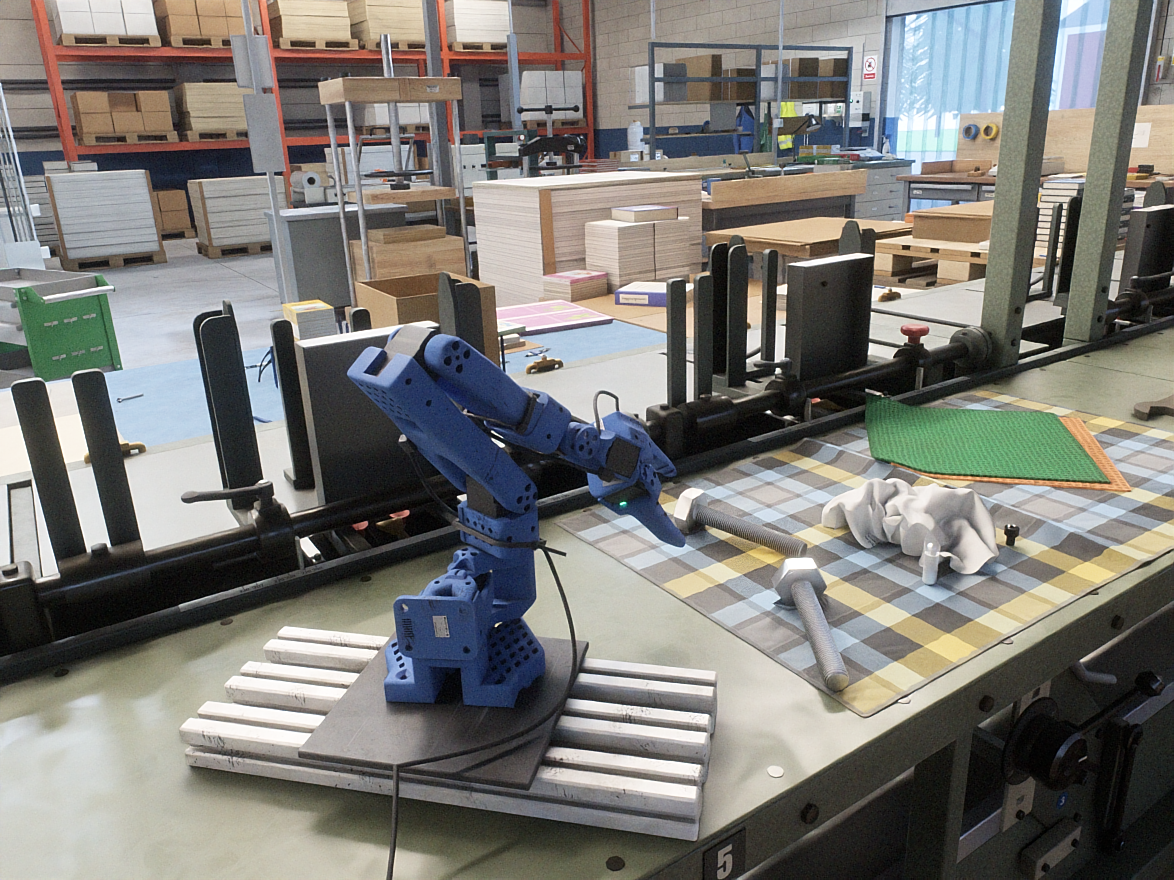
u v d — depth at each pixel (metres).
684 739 0.530
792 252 3.936
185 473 1.079
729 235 4.244
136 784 0.555
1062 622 0.690
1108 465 0.980
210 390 0.830
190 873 0.485
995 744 0.926
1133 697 0.911
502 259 4.498
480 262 4.722
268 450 1.148
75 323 3.652
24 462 2.168
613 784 0.496
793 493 0.948
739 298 1.176
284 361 0.970
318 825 0.515
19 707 0.636
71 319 3.631
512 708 0.556
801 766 0.547
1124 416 1.146
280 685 0.599
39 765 0.575
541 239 4.128
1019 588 0.740
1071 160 6.031
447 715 0.551
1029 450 1.027
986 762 1.019
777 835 0.533
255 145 5.809
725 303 1.213
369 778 0.535
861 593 0.742
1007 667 0.647
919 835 0.808
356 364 0.527
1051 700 0.852
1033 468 0.975
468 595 0.552
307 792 0.542
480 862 0.485
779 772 0.542
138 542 0.736
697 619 0.715
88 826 0.522
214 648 0.701
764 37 12.316
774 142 8.314
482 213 4.581
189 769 0.566
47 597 0.698
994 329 1.338
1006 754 0.826
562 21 16.373
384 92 5.606
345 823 0.516
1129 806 1.095
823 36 11.466
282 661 0.647
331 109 5.863
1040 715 0.842
